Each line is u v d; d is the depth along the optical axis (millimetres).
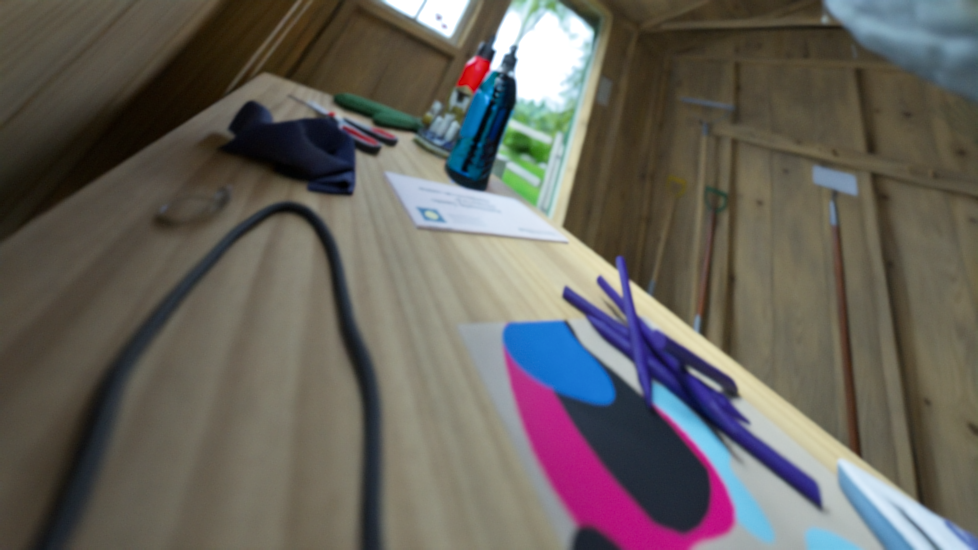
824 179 1556
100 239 108
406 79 1224
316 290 127
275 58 889
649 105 2399
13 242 94
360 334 110
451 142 501
